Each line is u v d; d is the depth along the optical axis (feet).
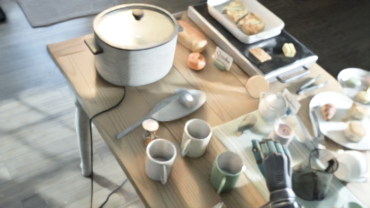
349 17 11.207
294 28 10.310
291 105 4.319
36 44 8.242
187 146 3.648
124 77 4.114
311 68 5.076
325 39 10.170
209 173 3.660
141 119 3.875
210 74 4.676
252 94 4.436
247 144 3.983
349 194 3.742
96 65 4.260
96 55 4.147
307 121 4.367
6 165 6.128
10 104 6.998
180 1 10.365
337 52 9.833
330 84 4.903
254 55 4.720
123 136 3.806
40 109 7.026
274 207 3.141
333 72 9.211
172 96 4.248
